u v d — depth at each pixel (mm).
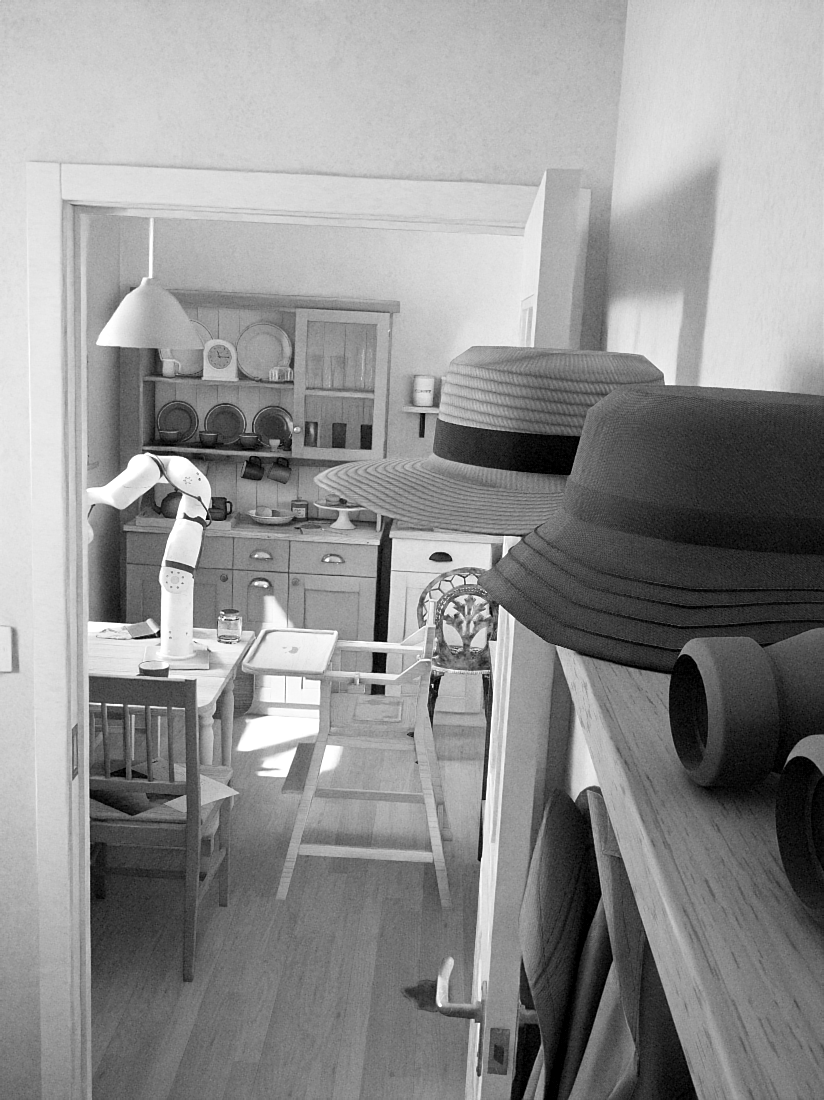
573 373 776
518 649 1264
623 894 819
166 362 5265
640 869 300
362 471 866
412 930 3555
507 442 788
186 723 3075
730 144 1112
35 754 2168
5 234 1991
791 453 457
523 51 1907
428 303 5375
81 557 2142
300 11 1905
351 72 1921
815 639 329
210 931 3489
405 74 1919
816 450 458
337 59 1918
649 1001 838
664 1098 869
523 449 784
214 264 5368
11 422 2057
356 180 1942
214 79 1930
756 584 453
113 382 5390
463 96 1924
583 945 896
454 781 4711
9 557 2107
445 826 4154
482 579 542
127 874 3425
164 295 3532
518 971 1341
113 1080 2799
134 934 3450
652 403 490
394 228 2007
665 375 1379
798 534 457
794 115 902
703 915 261
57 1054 2294
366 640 5239
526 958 874
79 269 2037
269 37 1914
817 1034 219
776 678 317
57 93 1942
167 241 5354
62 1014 2275
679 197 1354
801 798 272
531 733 1282
